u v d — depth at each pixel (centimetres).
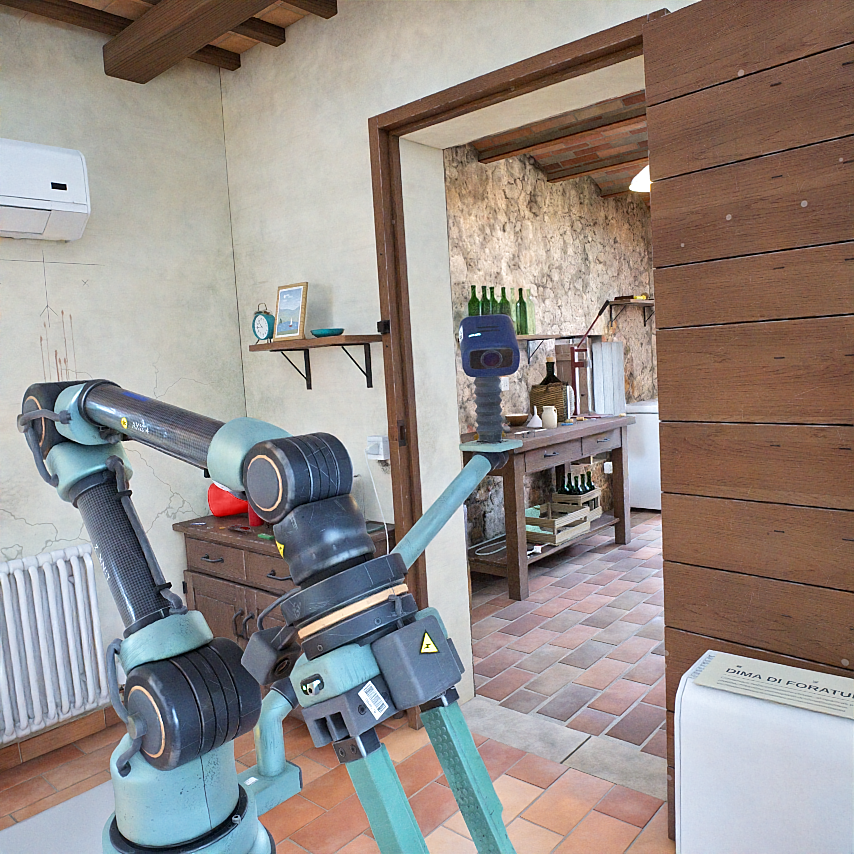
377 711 33.7
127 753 48.2
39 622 232.8
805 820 130.1
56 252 247.7
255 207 290.0
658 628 326.3
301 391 283.2
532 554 397.7
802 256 144.5
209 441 42.9
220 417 299.8
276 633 42.4
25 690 236.3
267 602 245.1
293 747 242.2
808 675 143.7
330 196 260.4
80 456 55.3
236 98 290.7
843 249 138.8
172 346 282.5
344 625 34.7
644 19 169.6
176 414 46.5
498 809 36.8
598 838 186.5
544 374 496.8
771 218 148.1
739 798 138.1
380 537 243.9
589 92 204.3
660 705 255.5
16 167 218.2
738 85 149.9
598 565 428.9
